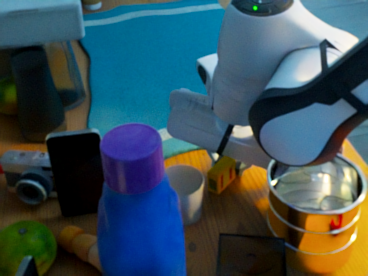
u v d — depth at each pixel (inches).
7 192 32.77
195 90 40.87
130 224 19.49
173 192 21.72
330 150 21.73
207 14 51.82
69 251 28.18
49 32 11.82
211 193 31.89
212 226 29.77
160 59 45.03
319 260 26.47
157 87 41.43
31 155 31.76
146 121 37.82
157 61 44.77
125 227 19.47
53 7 11.59
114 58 45.45
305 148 21.71
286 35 23.95
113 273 19.31
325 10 80.61
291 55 24.31
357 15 82.27
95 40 48.26
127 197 19.67
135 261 19.12
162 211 19.86
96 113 38.74
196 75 42.67
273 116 21.73
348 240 26.46
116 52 46.34
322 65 21.02
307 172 29.14
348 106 20.23
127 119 38.12
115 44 47.57
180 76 42.64
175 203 21.27
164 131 36.77
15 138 37.16
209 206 31.02
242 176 32.99
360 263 27.47
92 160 28.87
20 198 31.36
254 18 23.38
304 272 27.11
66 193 29.86
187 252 28.38
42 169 31.13
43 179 30.86
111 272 19.36
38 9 11.54
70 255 28.59
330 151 21.78
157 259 19.20
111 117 38.39
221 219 30.17
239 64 25.01
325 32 24.12
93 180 29.62
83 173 29.26
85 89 41.97
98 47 47.10
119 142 19.49
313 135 21.32
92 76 42.94
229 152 31.00
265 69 25.04
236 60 24.97
